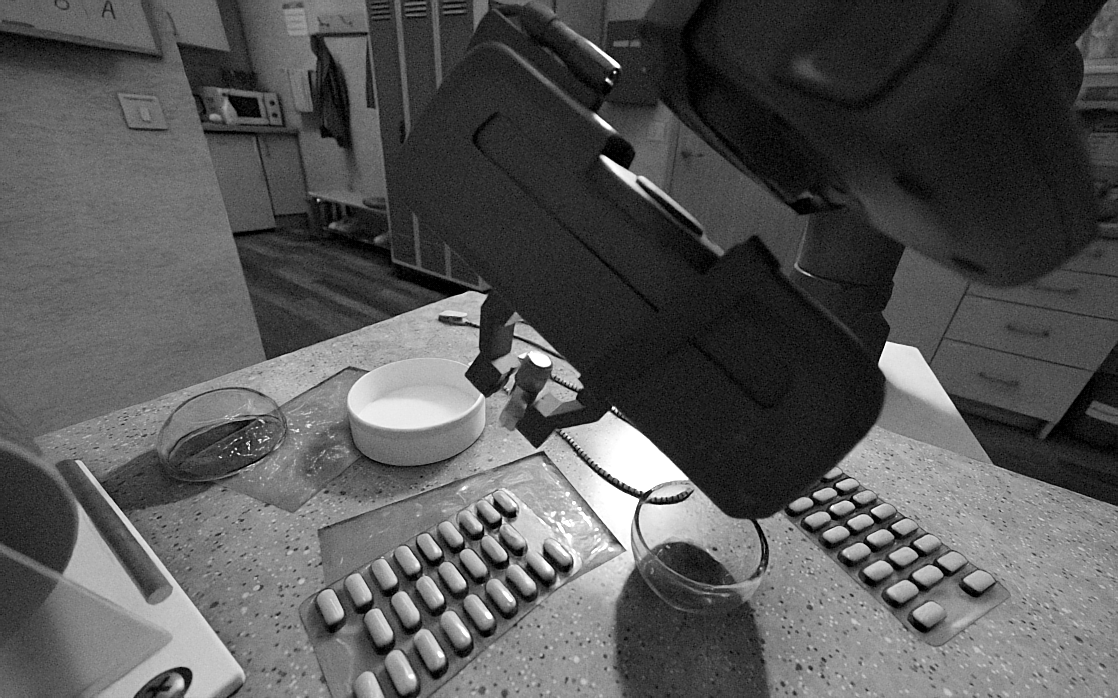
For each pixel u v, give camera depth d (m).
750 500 0.152
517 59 0.154
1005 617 0.238
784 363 0.143
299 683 0.188
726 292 0.133
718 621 0.223
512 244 0.168
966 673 0.212
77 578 0.215
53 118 1.207
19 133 1.172
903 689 0.203
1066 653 0.225
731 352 0.148
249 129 3.831
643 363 0.154
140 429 0.321
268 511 0.264
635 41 2.808
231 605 0.215
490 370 0.195
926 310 2.057
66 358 1.352
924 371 0.649
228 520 0.257
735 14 0.101
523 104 0.155
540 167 0.161
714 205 3.009
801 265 0.579
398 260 3.221
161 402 0.350
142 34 1.281
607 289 0.158
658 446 0.163
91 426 0.321
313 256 3.665
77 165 1.260
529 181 0.163
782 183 0.130
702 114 0.123
